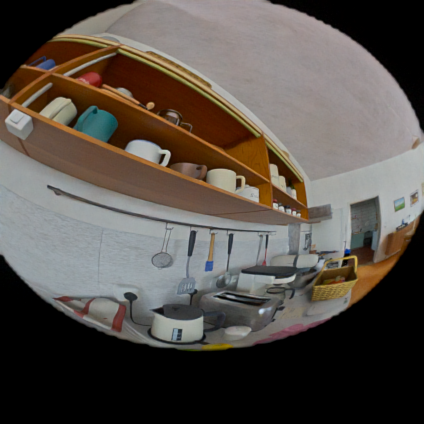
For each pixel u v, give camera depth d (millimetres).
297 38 516
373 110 924
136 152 288
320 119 1528
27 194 227
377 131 1224
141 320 197
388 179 1600
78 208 344
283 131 1933
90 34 344
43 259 168
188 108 593
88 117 209
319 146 2076
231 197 361
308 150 2244
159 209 537
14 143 172
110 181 344
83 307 102
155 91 503
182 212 599
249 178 506
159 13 359
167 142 352
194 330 125
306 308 212
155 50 877
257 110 1651
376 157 1834
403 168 1162
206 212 611
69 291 149
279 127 1872
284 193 631
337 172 2798
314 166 2714
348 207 2331
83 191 374
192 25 588
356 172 2479
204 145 351
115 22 347
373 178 2015
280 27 436
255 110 1657
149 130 311
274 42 675
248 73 1149
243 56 943
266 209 480
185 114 630
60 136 161
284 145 2239
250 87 1331
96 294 212
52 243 226
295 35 483
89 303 137
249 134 717
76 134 161
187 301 397
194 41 807
